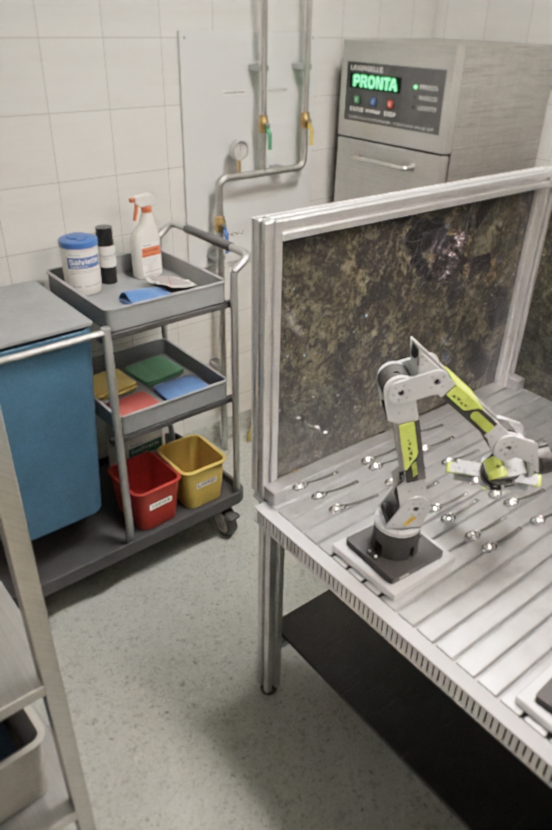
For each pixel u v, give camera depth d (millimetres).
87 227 2206
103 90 2056
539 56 2374
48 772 1485
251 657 2007
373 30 2628
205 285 1979
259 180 2560
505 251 1786
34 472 1880
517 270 1862
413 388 1128
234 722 1821
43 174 2045
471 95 2227
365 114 2462
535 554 1387
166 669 1963
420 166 2346
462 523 1486
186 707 1857
